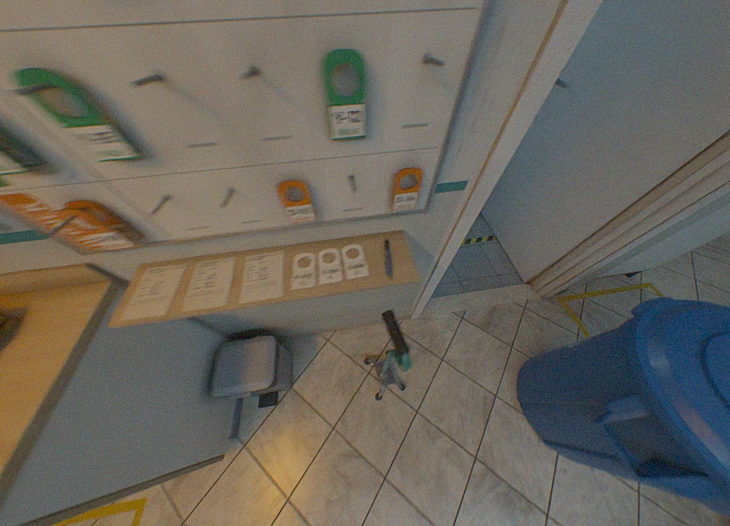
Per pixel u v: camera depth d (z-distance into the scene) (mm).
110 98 295
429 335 1350
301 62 296
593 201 1057
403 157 437
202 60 279
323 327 1281
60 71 268
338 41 285
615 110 936
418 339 1338
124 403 598
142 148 351
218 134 351
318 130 370
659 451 580
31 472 420
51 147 330
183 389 798
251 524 916
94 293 584
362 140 396
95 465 517
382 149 416
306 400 1165
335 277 554
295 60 293
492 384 1195
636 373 605
